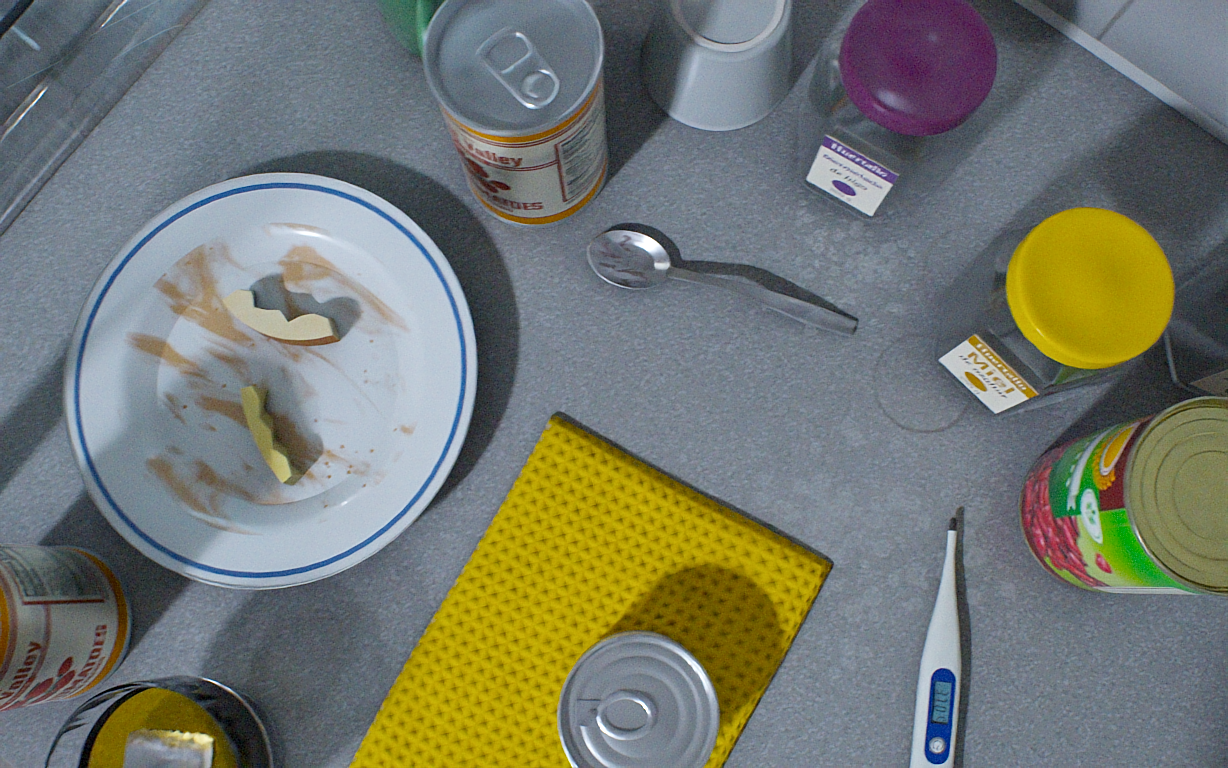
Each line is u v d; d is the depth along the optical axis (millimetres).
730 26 459
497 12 409
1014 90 511
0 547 402
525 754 453
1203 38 462
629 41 519
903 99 406
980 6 520
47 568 415
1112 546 386
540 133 399
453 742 454
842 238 498
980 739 454
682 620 462
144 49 518
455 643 462
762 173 504
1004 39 516
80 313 475
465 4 410
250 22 524
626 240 495
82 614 425
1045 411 481
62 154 509
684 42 459
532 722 455
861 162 442
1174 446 372
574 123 407
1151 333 386
